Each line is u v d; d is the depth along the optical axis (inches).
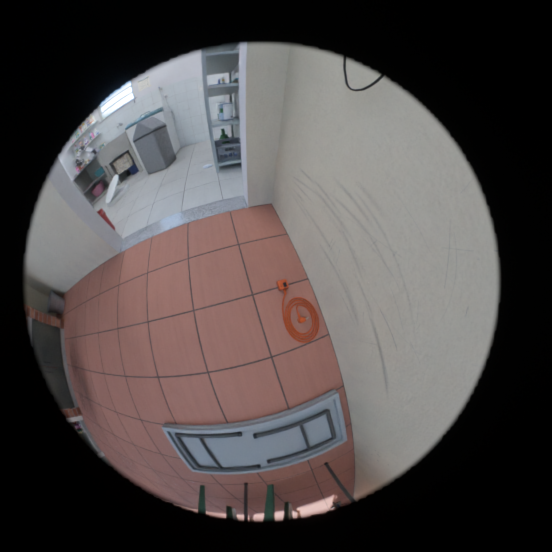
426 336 5.47
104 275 25.11
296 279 26.89
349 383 17.59
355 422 14.19
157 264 26.96
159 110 19.97
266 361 21.29
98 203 43.58
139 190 40.68
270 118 13.44
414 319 6.95
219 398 18.29
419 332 6.29
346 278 16.03
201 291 25.24
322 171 13.20
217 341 22.14
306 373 20.55
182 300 24.39
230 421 16.54
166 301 24.09
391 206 7.13
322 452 11.62
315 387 19.50
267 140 17.94
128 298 23.55
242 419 16.88
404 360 7.59
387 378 9.52
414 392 5.07
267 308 24.65
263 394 19.03
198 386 18.80
